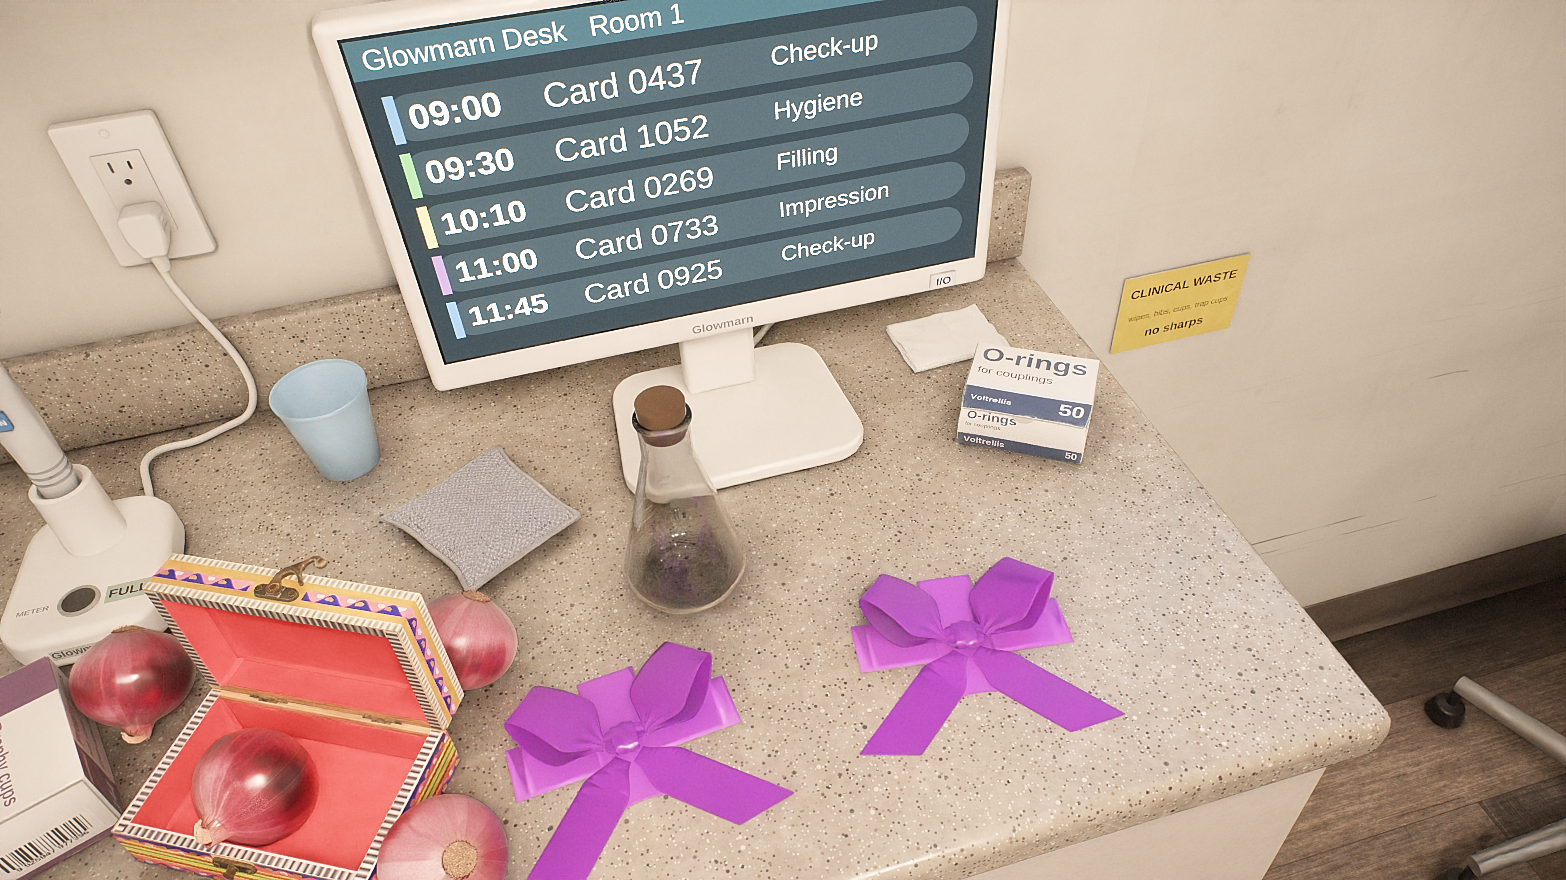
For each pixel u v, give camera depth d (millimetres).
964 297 1012
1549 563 1859
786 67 704
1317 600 1724
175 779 646
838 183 773
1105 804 638
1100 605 743
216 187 818
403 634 589
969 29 723
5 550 826
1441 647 1782
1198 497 813
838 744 673
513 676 721
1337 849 1541
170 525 799
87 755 646
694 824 638
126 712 665
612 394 930
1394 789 1604
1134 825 659
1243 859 811
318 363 856
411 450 889
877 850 622
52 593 749
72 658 735
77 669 665
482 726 693
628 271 772
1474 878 1448
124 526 790
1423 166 1158
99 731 703
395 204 691
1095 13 928
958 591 757
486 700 708
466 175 692
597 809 647
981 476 839
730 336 870
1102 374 922
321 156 824
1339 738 666
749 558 788
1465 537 1724
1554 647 1773
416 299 741
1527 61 1101
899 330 974
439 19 626
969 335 961
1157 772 650
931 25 713
